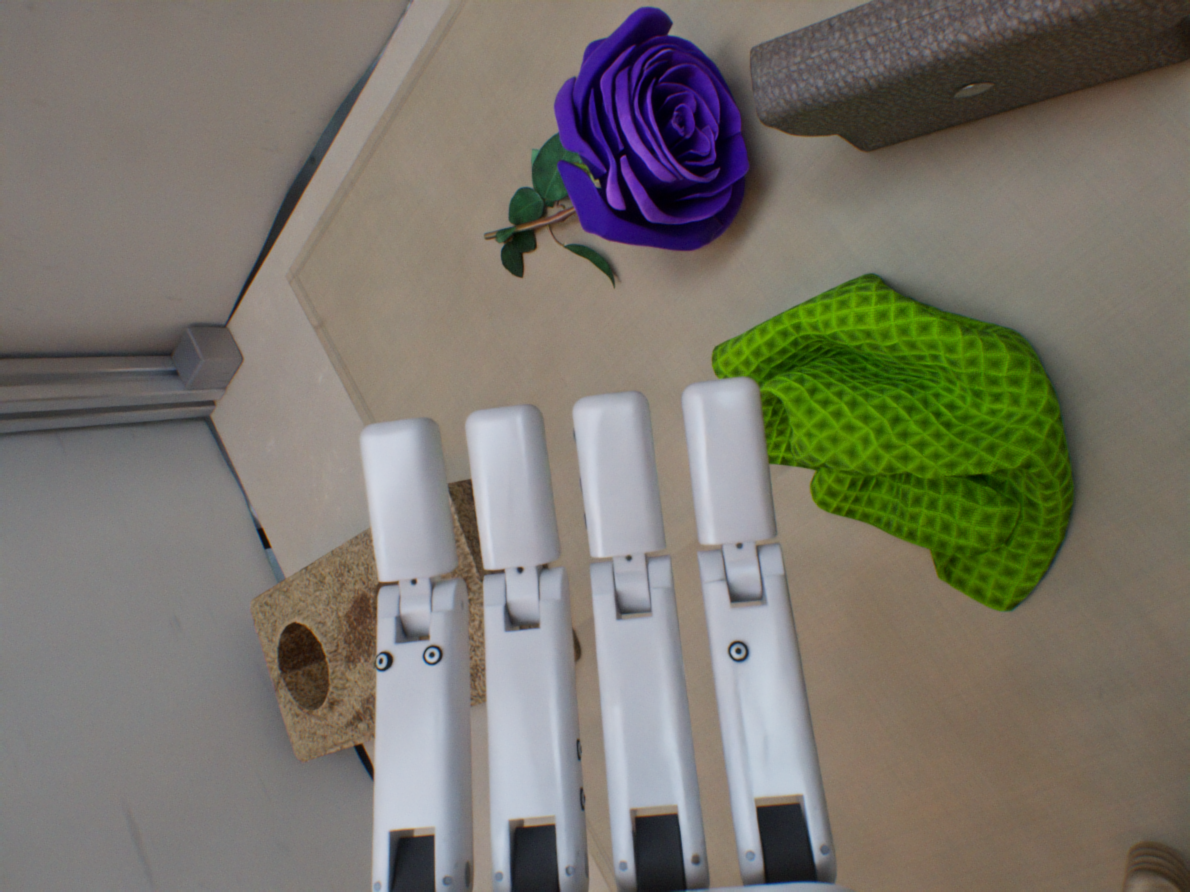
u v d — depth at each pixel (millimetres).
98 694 553
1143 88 303
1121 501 319
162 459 686
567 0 454
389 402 579
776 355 361
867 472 328
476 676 463
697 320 424
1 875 469
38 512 595
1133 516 318
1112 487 321
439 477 151
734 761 133
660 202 394
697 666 444
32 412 614
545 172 464
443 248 531
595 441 144
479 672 460
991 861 362
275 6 485
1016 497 322
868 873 397
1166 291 305
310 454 645
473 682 465
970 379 313
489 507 146
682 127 361
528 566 149
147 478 666
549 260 479
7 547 568
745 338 361
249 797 576
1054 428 298
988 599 344
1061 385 328
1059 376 328
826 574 395
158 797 540
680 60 355
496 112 493
